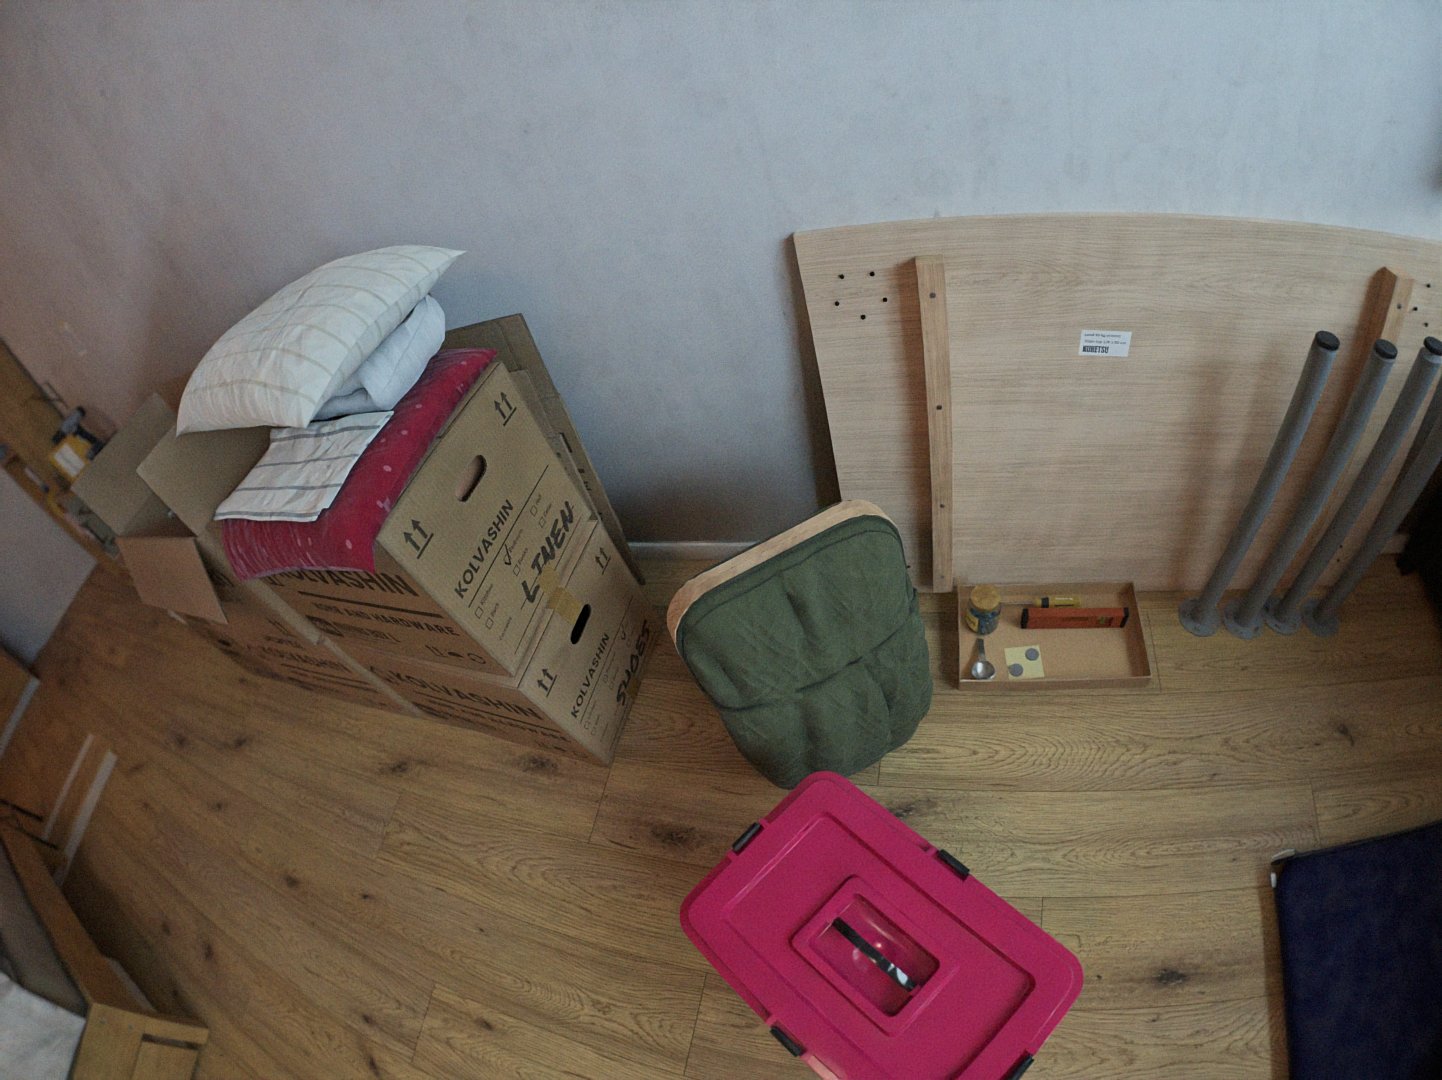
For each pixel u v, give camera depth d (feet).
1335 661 3.096
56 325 4.411
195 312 4.004
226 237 3.362
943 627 4.258
